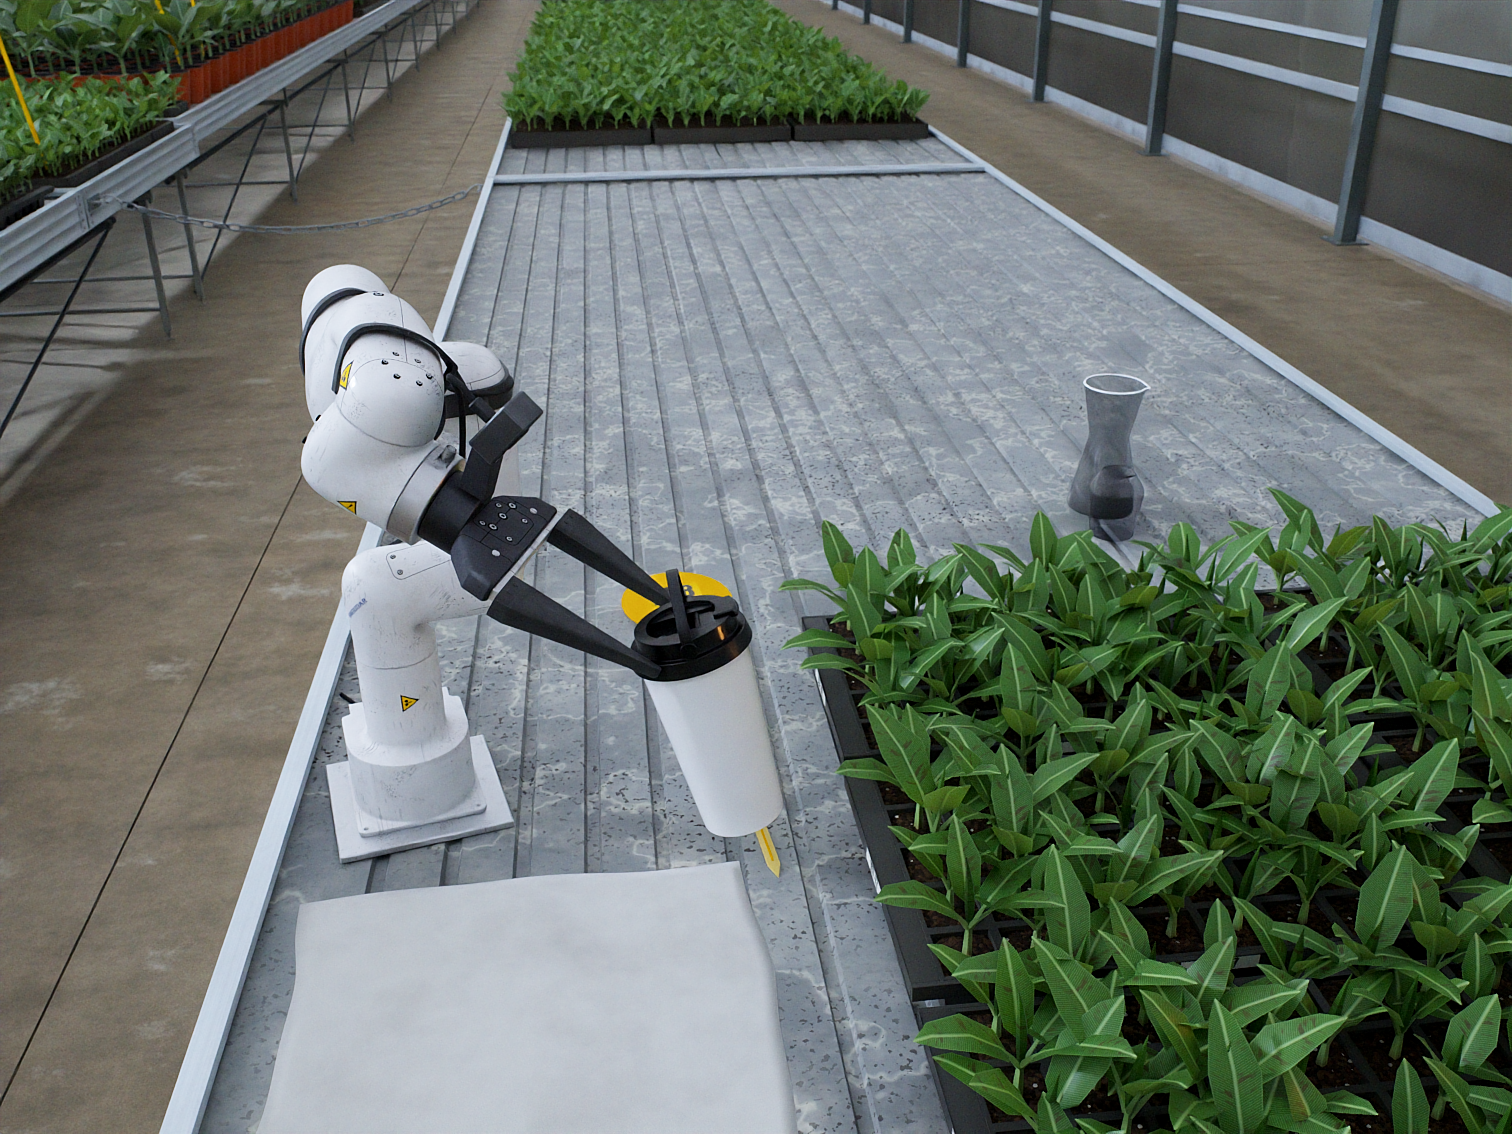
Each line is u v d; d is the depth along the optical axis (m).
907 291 3.340
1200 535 2.067
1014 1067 1.046
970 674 1.425
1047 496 2.185
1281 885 1.238
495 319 3.132
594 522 2.112
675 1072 1.118
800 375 2.759
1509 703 1.342
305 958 1.239
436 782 1.390
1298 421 2.492
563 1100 1.092
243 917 1.252
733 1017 1.173
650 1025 1.165
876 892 1.320
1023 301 3.229
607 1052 1.137
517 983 1.210
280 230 4.641
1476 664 1.406
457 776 1.410
